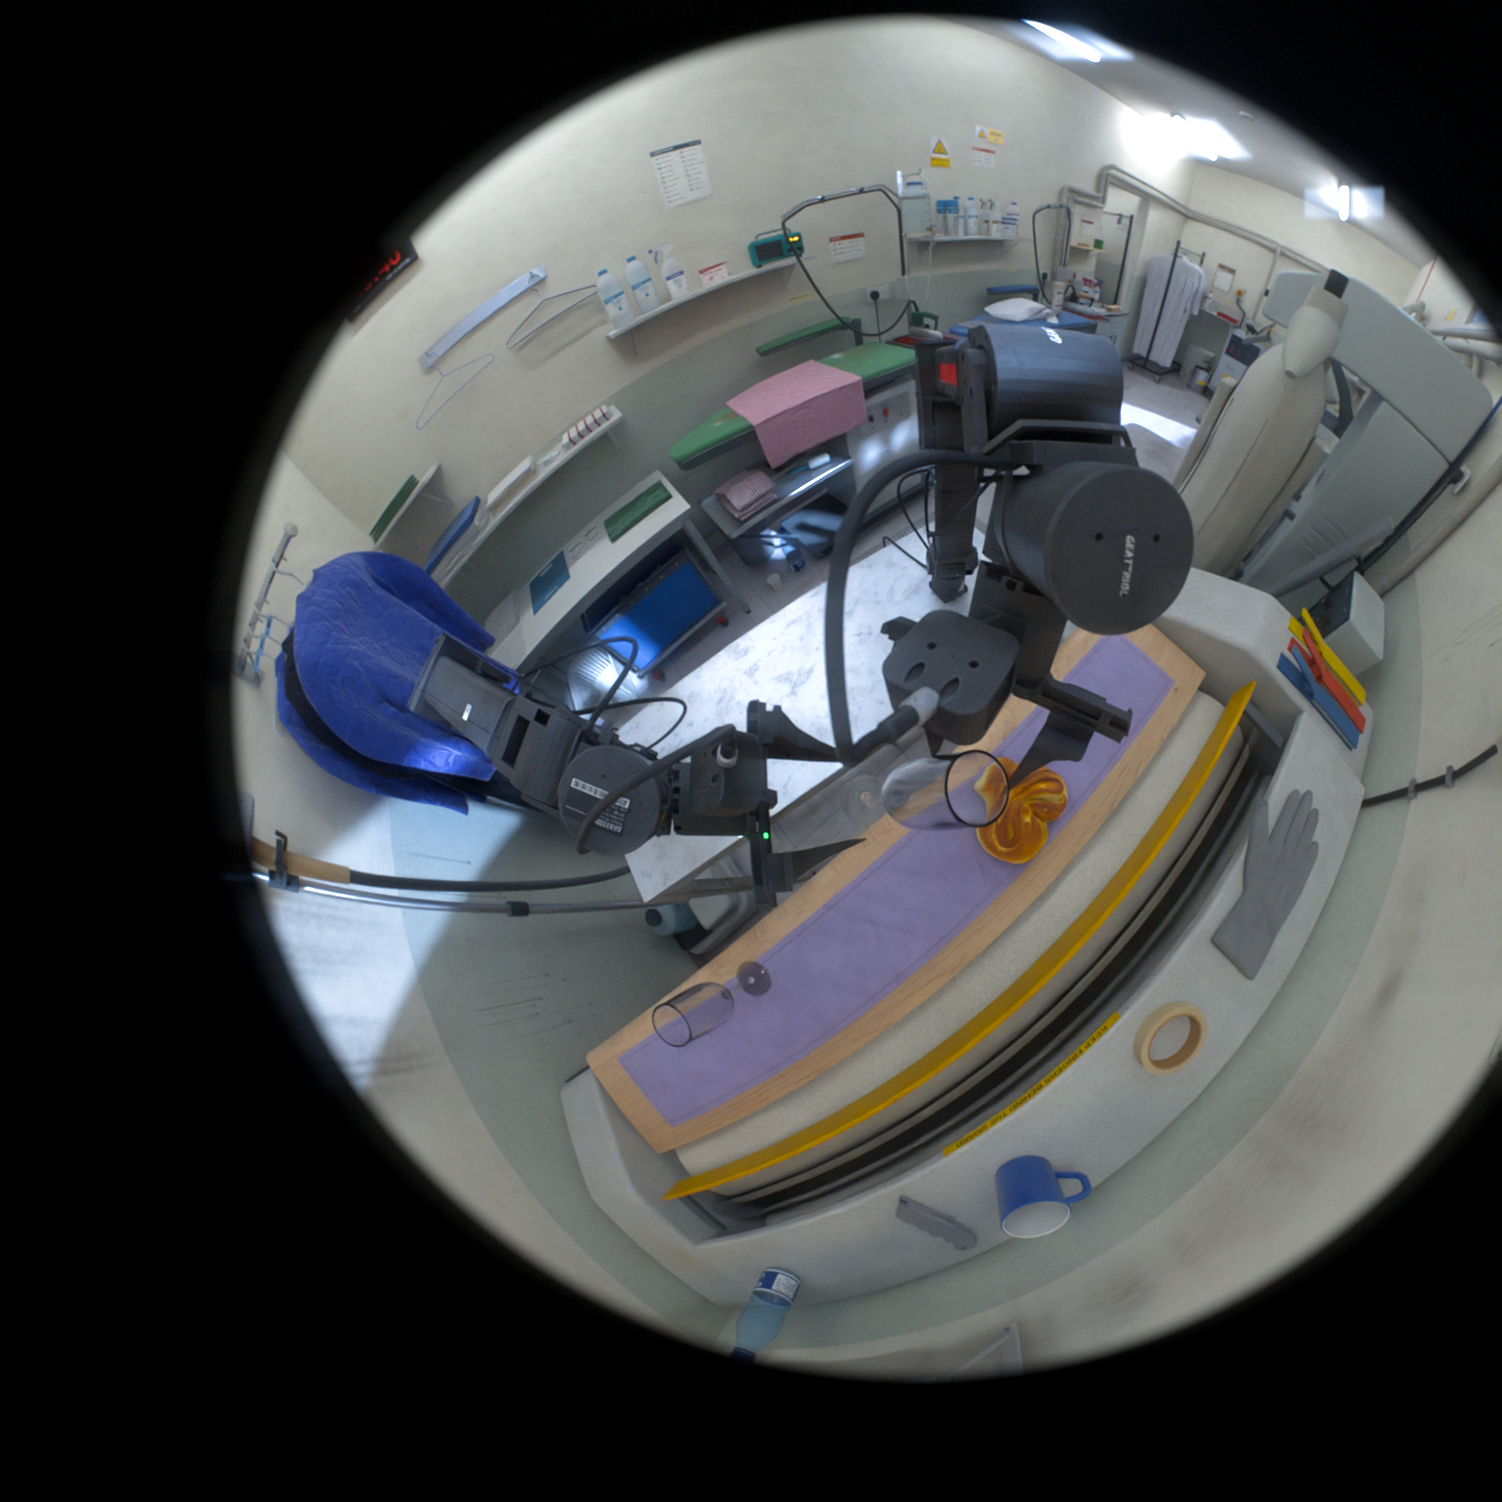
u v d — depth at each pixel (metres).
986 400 0.142
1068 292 1.998
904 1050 0.426
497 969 0.443
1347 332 0.325
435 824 0.503
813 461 1.595
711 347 1.149
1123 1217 0.152
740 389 1.417
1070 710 0.219
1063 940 0.445
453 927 0.394
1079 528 0.110
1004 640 0.158
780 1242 0.178
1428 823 0.230
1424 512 0.448
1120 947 0.447
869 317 1.492
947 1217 0.211
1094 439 0.154
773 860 0.251
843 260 1.120
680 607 1.619
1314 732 0.448
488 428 0.672
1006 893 0.506
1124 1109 0.276
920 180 0.837
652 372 1.059
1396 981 0.146
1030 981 0.409
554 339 0.642
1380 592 0.610
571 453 0.893
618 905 0.803
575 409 0.926
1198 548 0.846
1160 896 0.470
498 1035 0.315
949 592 0.675
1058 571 0.118
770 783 0.586
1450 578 0.315
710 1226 0.189
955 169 0.815
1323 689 0.458
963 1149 0.275
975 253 1.396
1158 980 0.349
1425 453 0.340
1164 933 0.507
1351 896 0.313
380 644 0.318
